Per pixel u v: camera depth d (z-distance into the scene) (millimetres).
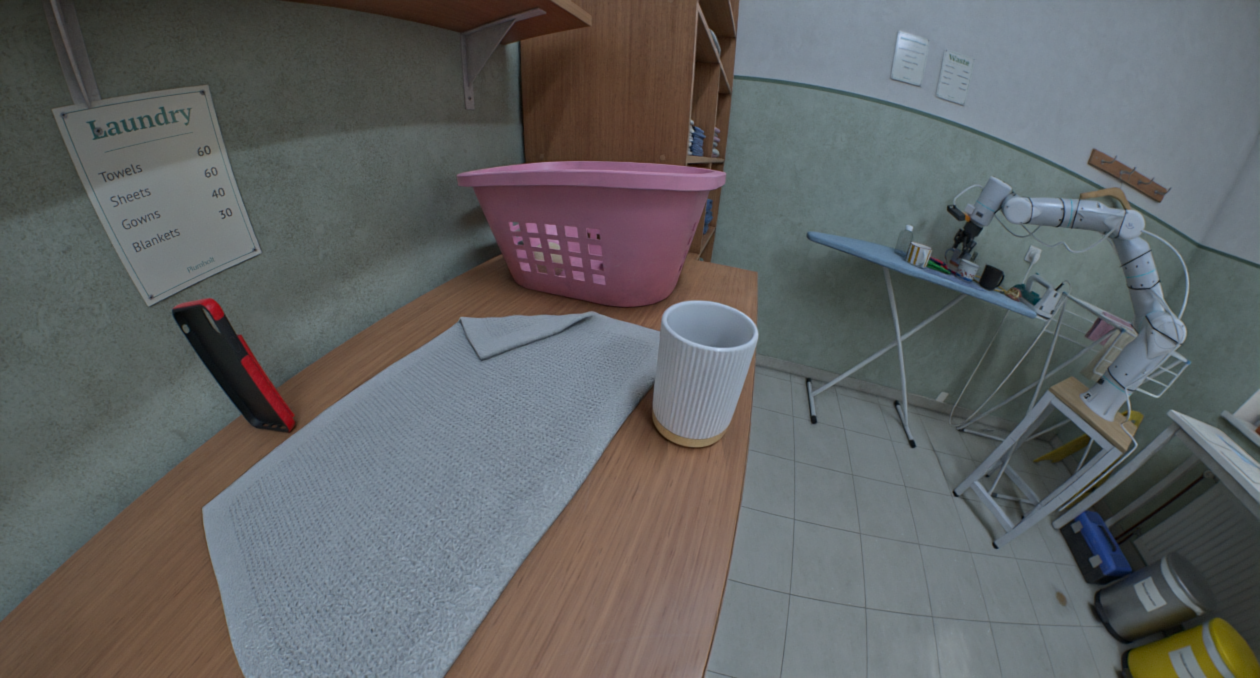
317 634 113
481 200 431
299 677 90
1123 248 391
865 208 1180
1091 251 686
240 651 85
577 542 198
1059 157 616
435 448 249
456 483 223
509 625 148
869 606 744
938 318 1261
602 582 176
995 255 973
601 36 472
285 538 155
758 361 1843
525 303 484
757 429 1442
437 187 502
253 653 88
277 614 113
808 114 1067
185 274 178
